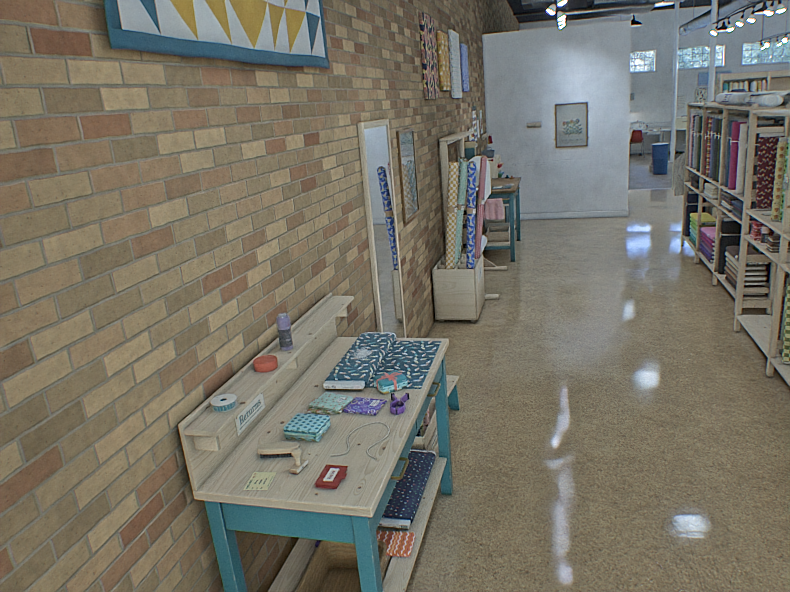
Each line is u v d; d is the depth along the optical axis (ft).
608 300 19.730
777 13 55.958
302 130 9.332
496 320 18.810
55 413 4.699
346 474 6.378
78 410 4.935
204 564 6.697
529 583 8.489
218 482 6.501
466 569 8.861
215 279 6.969
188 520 6.418
